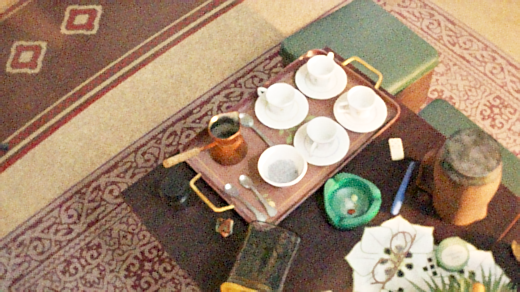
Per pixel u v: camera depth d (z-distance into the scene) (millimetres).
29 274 1650
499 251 1005
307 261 1025
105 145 1940
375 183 1114
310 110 1222
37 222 1762
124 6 2364
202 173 1140
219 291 999
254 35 2213
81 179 1857
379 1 2293
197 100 2027
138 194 1126
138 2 2373
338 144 1156
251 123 1205
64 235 1731
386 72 1514
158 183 1139
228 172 1142
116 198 1806
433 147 1155
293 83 1269
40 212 1784
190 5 2336
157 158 1890
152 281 1632
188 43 2208
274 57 2130
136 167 1873
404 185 1093
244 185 1120
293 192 1107
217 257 1039
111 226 1746
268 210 1081
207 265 1030
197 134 1180
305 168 1079
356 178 1084
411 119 1200
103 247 1703
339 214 1072
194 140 1182
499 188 1087
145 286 1623
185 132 1947
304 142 1163
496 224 1040
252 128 1202
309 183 1117
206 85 2074
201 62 2143
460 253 991
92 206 1792
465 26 2192
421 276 990
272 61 2118
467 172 913
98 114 2024
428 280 984
